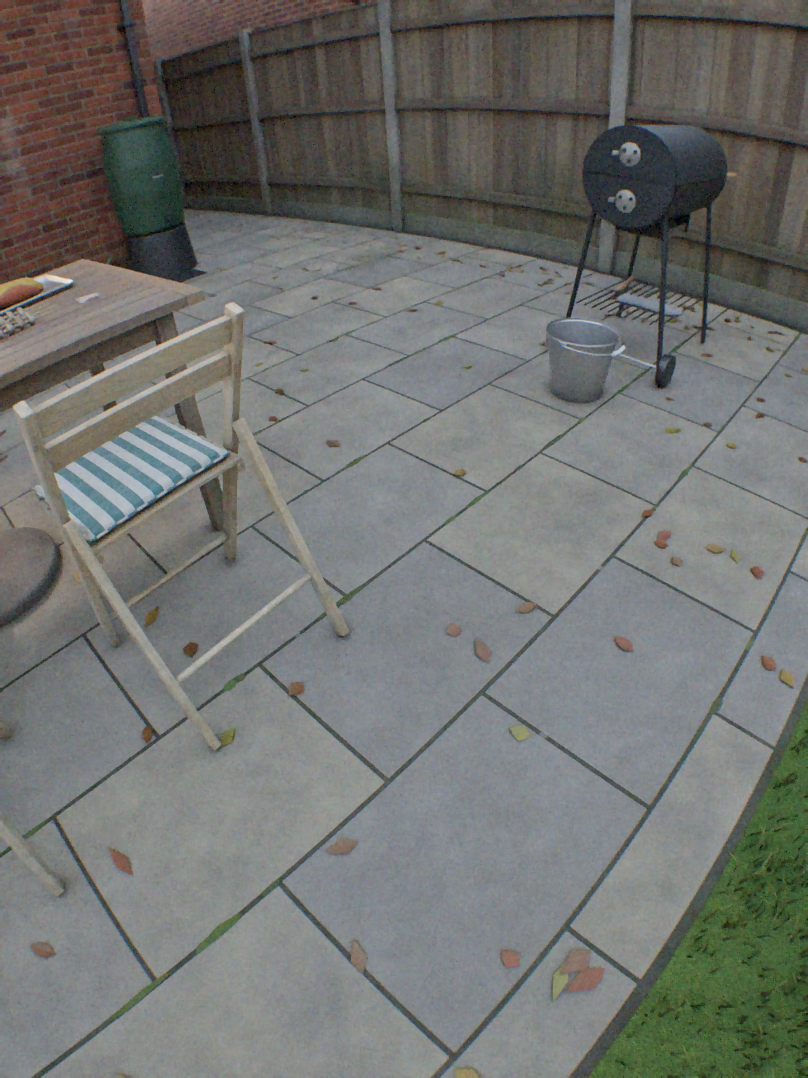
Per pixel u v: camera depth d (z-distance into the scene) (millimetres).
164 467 1222
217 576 1665
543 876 1006
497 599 1534
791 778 1031
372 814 1127
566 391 2245
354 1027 831
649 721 1229
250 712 1324
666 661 1343
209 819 1131
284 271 3887
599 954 888
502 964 894
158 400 1024
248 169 5470
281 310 3267
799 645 1331
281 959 922
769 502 1749
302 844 1087
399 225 4495
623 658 1362
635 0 2400
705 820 1044
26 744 1269
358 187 4583
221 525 1805
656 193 1900
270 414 2339
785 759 1114
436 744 1237
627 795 1109
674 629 1411
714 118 2510
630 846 1028
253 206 5713
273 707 1332
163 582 1491
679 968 847
